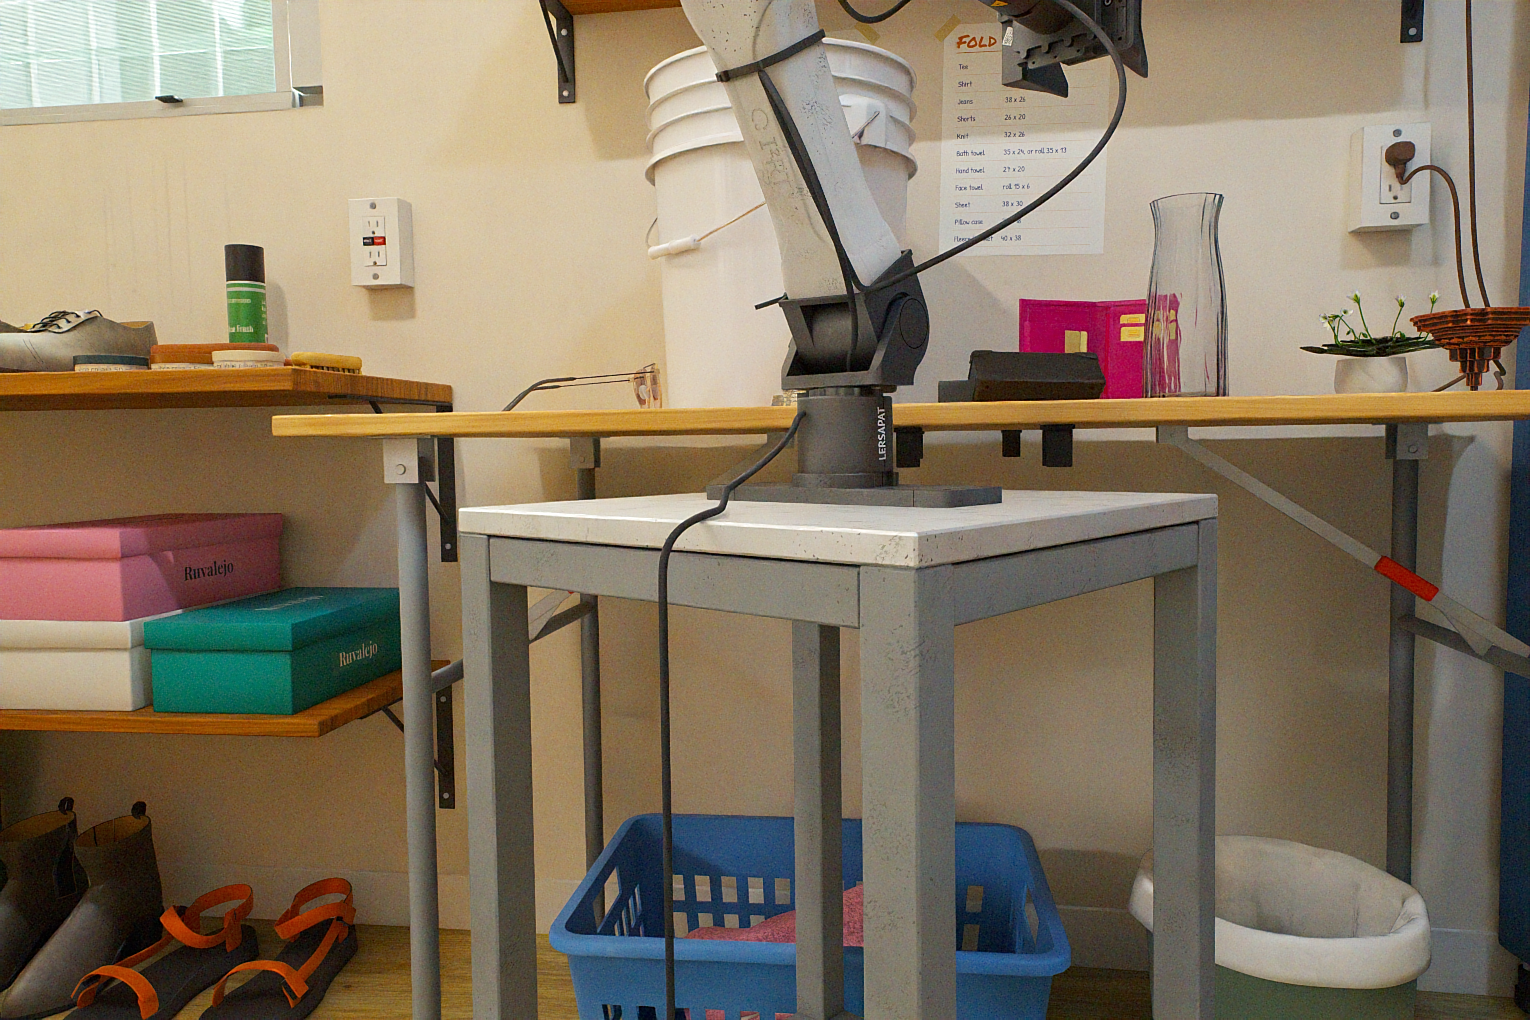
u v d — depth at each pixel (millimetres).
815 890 949
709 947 1020
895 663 475
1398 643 1269
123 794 1690
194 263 1615
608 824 1569
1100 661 1445
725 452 1507
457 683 1592
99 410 1655
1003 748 1472
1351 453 1380
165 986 1413
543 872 1589
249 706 1283
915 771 471
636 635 1544
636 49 1491
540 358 1541
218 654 1285
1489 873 1387
